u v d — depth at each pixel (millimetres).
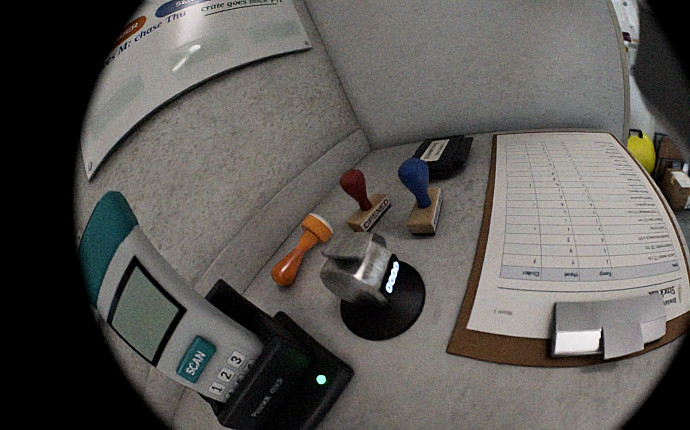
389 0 232
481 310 107
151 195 109
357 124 442
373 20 269
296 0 244
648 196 81
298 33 262
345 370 92
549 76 218
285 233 272
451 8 212
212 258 183
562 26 146
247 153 233
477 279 126
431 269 152
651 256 53
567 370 52
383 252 118
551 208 142
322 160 337
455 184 232
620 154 138
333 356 103
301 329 128
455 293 128
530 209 153
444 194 224
